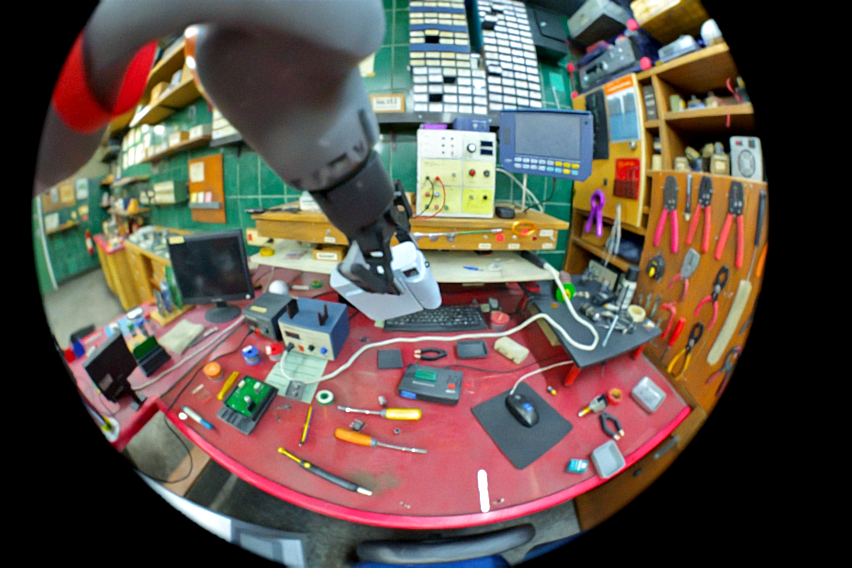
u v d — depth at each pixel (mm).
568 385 362
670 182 326
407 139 1044
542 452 208
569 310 542
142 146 1303
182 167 1247
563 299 595
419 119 862
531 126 526
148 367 241
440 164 637
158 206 1379
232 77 85
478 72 794
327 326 546
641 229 491
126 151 1385
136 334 317
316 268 666
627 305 454
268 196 1181
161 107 985
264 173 1157
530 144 542
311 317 578
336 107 132
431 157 636
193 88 951
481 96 825
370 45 105
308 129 129
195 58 73
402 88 998
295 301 585
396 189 280
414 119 864
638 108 424
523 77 775
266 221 714
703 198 190
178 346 392
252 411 294
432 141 627
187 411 208
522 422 298
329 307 639
